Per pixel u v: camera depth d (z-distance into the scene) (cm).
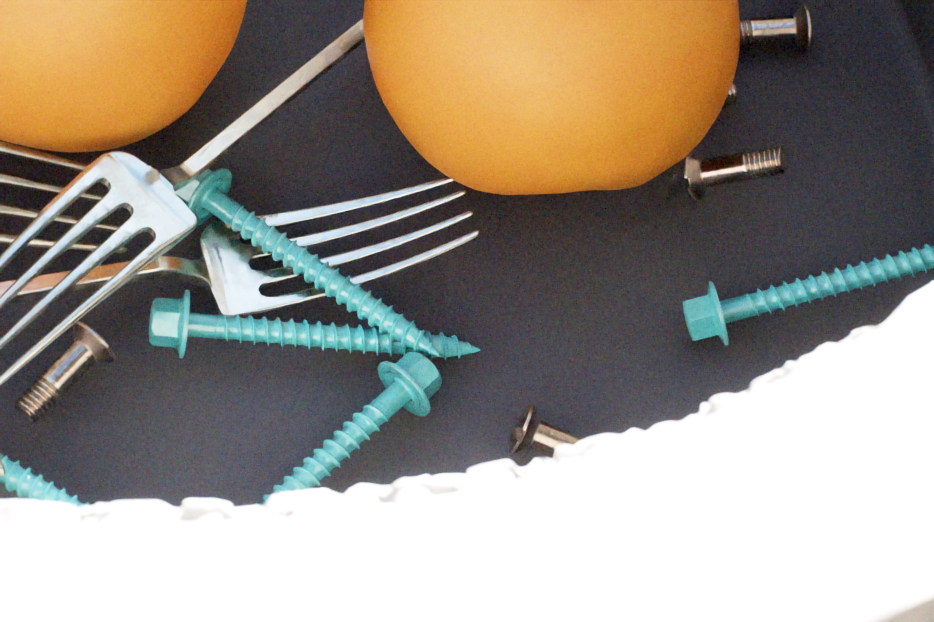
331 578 23.6
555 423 49.3
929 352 25.5
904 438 24.9
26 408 47.4
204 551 23.6
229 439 48.4
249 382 49.1
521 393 49.5
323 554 23.7
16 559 23.4
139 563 23.5
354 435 47.6
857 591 24.1
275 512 24.0
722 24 47.7
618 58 46.3
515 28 46.1
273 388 49.1
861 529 24.4
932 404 25.2
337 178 51.6
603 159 47.5
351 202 50.5
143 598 23.3
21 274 49.8
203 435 48.4
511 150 47.3
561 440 48.1
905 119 53.7
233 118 52.1
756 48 54.3
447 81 47.0
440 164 48.7
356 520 23.9
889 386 25.2
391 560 23.8
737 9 48.7
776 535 24.3
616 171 47.9
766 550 24.2
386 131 52.3
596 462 24.5
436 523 24.0
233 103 52.3
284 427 48.7
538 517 24.1
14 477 46.2
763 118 53.4
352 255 49.9
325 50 50.8
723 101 49.0
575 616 23.7
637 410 49.6
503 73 46.4
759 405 25.0
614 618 23.7
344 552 23.8
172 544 23.6
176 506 47.6
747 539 24.2
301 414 48.9
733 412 24.9
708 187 52.4
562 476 24.4
